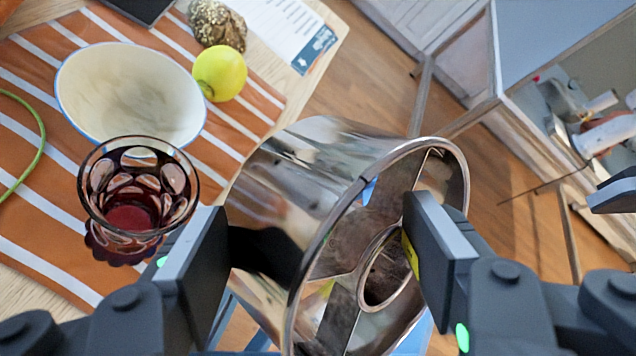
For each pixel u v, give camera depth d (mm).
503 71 1422
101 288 338
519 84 1293
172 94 445
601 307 55
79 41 440
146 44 498
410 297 152
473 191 2431
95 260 345
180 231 97
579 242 3157
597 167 1509
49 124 378
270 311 94
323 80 2010
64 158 371
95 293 333
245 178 110
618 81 2259
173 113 448
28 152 354
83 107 386
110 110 417
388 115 2240
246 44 598
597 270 62
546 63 1206
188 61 528
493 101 1379
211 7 552
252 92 574
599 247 3410
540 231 2773
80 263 337
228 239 108
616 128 1329
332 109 1935
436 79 2938
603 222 3321
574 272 2335
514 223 2573
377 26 2749
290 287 82
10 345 56
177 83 439
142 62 422
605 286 58
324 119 122
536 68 1232
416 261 94
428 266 84
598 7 1144
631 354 55
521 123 1404
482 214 2360
